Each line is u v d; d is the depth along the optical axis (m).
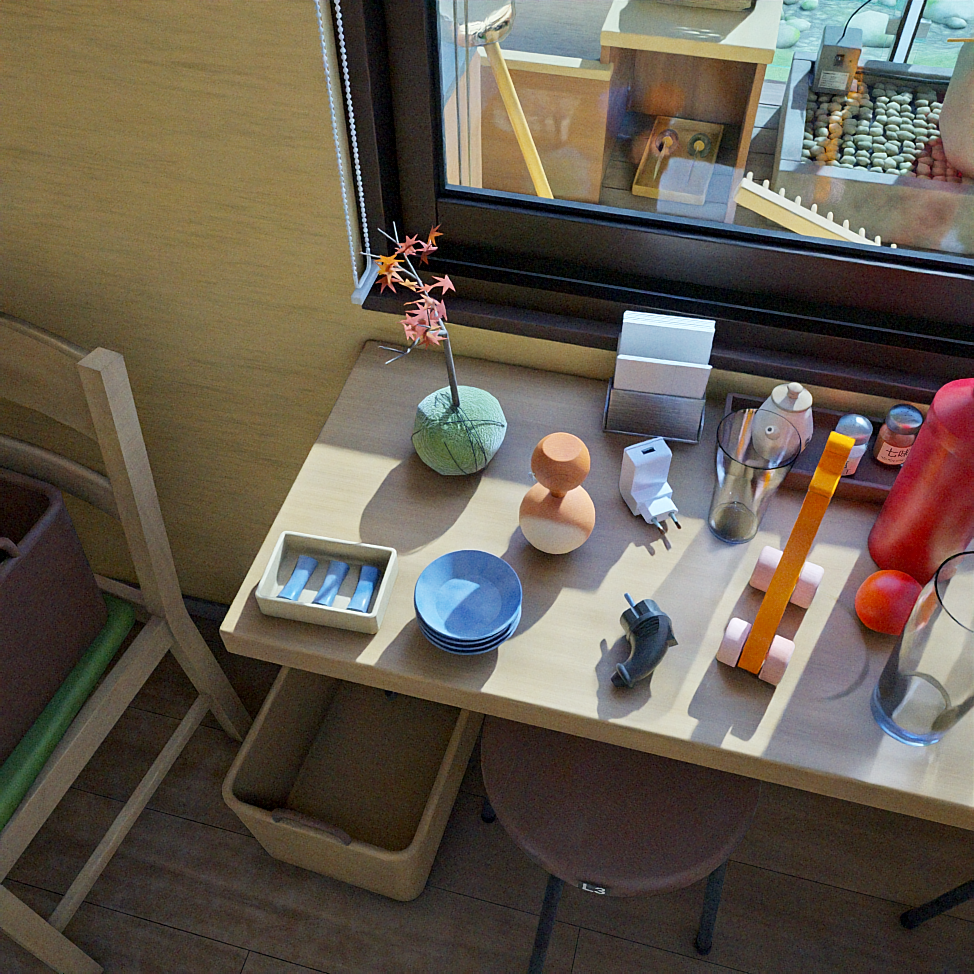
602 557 0.903
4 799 1.062
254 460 1.342
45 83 0.953
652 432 0.991
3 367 1.084
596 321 1.025
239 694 1.634
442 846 1.468
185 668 1.370
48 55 0.927
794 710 0.802
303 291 1.075
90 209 1.065
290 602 0.839
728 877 1.435
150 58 0.901
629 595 0.844
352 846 1.243
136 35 0.886
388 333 1.089
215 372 1.220
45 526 1.018
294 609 0.844
